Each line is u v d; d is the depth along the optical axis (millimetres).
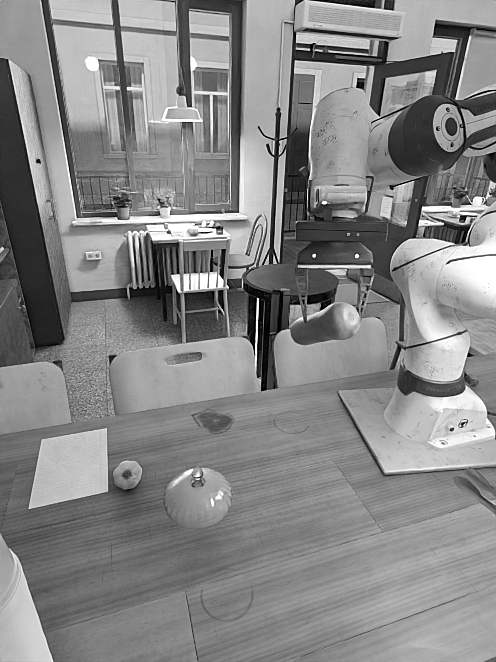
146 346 3265
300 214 9295
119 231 3899
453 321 787
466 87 4485
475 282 672
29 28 3088
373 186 662
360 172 597
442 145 542
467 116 567
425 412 816
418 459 796
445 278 712
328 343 1296
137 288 4187
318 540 645
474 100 581
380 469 784
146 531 652
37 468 766
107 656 498
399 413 858
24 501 699
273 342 1223
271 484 744
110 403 2580
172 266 4152
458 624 540
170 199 3939
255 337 2146
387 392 999
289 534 653
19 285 2935
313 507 701
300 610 550
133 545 630
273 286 1768
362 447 838
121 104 3616
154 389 1125
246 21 3495
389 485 749
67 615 538
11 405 1022
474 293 676
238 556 617
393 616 547
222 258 3605
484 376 1098
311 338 660
